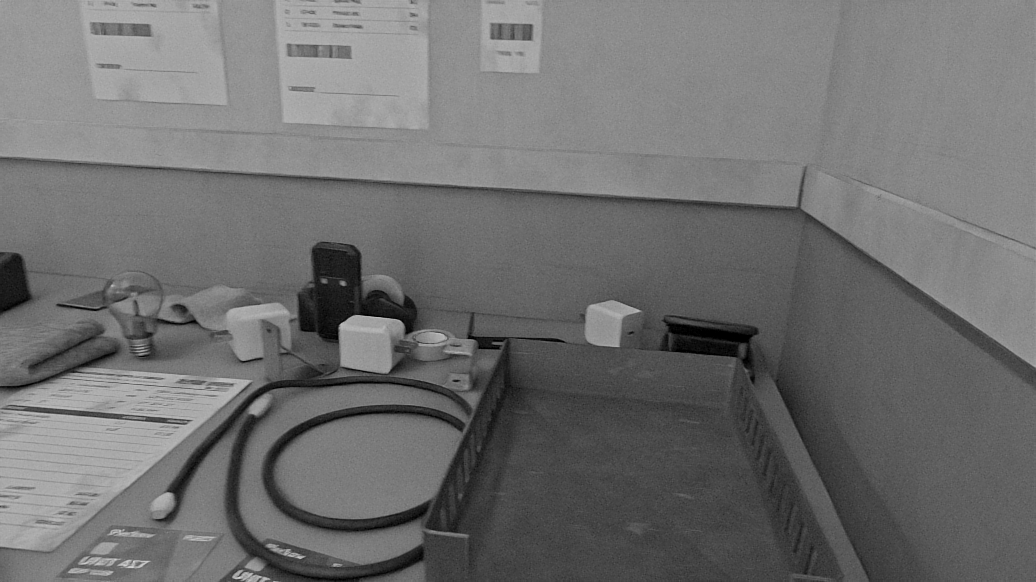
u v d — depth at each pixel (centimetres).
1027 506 35.3
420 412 65.0
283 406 65.8
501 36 84.0
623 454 58.8
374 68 87.9
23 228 104.8
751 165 82.7
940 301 44.5
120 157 96.9
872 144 63.0
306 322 85.0
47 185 101.7
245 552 45.2
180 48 91.5
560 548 46.4
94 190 100.6
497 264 93.4
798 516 44.5
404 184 92.2
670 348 80.0
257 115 92.7
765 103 81.4
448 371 75.5
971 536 40.4
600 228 89.4
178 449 57.4
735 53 80.3
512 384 71.2
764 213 85.3
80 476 52.8
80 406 63.9
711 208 86.2
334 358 77.8
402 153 89.7
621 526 49.0
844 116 72.2
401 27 85.7
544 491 52.9
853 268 65.2
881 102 61.6
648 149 85.3
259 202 96.7
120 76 94.2
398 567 44.0
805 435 76.2
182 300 86.8
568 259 91.5
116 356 75.8
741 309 89.6
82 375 70.4
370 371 73.9
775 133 82.2
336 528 47.6
